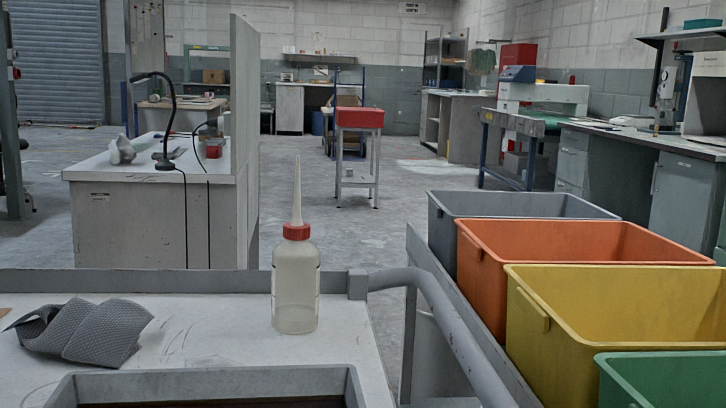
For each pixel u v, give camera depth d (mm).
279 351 542
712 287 1035
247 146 2161
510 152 5783
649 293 1026
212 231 1840
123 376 434
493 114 5552
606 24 5099
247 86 2113
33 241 3661
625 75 4786
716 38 3744
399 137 10369
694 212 2856
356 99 7808
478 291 1154
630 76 4718
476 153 7648
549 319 818
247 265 2301
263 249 3706
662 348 718
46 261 3315
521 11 7065
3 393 455
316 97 10333
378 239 4038
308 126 10460
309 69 10245
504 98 5183
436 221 1502
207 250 1852
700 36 3816
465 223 1299
